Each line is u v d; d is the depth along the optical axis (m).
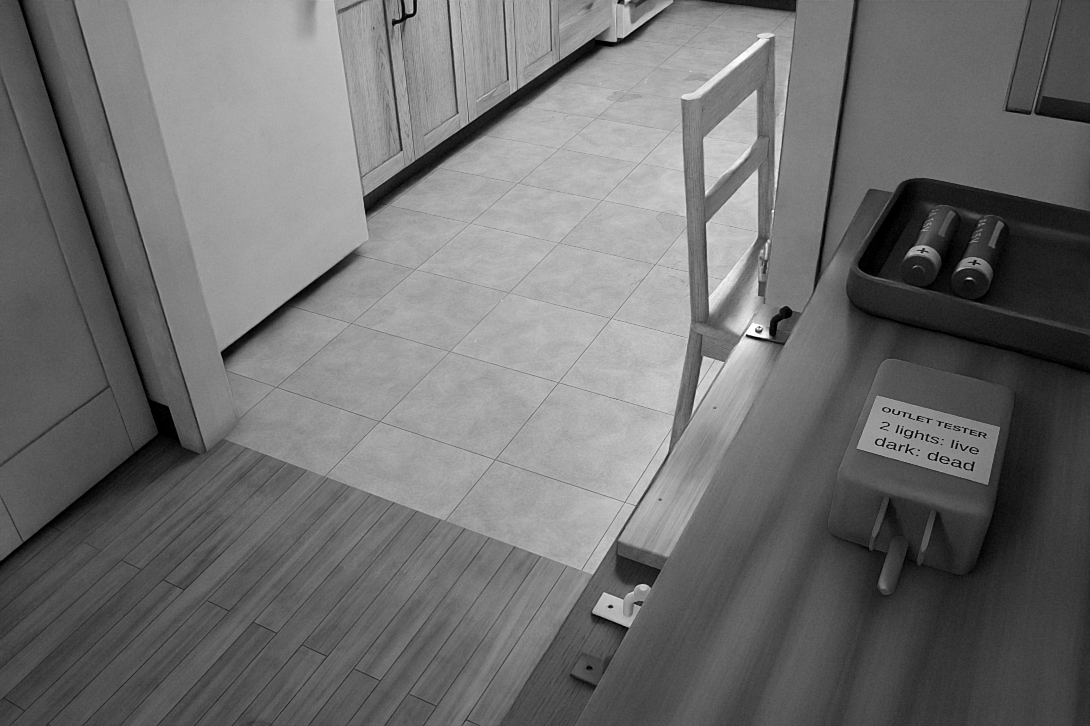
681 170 3.273
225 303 2.380
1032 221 0.422
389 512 2.001
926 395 0.295
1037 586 0.269
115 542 1.951
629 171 3.278
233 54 2.197
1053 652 0.250
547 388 2.323
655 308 2.590
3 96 1.668
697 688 0.246
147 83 1.781
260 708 1.628
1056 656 0.249
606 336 2.491
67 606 1.817
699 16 4.668
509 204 3.106
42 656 1.723
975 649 0.252
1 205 1.718
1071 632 0.255
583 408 2.258
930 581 0.272
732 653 0.255
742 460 0.316
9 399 1.833
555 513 1.985
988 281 0.374
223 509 2.021
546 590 1.821
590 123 3.624
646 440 2.159
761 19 4.607
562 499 2.017
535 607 1.789
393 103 2.973
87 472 2.043
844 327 0.375
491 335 2.511
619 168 3.299
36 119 1.730
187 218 2.199
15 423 1.858
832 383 0.347
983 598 0.266
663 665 0.252
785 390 0.345
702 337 1.742
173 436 2.202
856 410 0.334
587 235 2.925
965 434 0.279
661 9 4.585
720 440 0.906
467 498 2.028
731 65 1.631
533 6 3.598
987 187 1.075
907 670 0.248
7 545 1.900
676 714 0.240
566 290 2.677
